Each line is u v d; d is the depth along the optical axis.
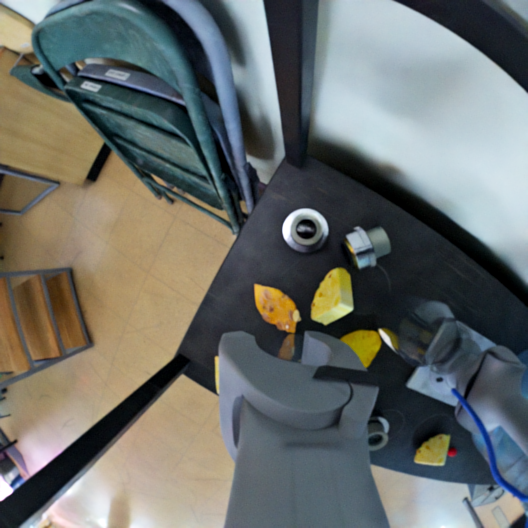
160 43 0.165
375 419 0.337
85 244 1.158
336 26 0.144
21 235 1.216
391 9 0.102
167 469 1.186
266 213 0.370
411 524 1.069
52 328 0.935
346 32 0.146
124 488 1.247
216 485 1.162
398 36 0.124
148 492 1.222
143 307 1.138
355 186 0.357
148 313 1.137
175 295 1.120
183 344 0.390
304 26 0.104
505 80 0.095
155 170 0.692
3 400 1.382
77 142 0.879
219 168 0.405
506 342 0.341
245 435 0.096
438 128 0.196
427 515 1.056
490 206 0.248
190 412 1.144
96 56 0.266
